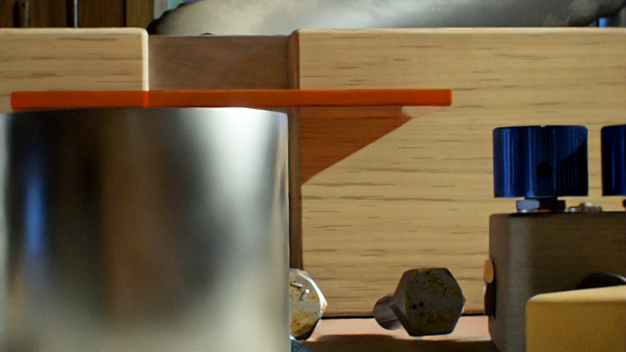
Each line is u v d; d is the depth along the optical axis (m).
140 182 0.223
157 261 0.223
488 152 0.520
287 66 0.533
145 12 4.428
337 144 0.514
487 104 0.520
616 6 0.807
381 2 0.733
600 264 0.333
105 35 0.507
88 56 0.506
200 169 0.225
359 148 0.515
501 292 0.355
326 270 0.513
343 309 0.513
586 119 0.524
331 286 0.513
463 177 0.519
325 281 0.513
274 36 0.533
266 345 0.233
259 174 0.232
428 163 0.518
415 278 0.420
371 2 0.731
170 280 0.223
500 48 0.521
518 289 0.334
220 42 0.531
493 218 0.397
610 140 0.341
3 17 4.400
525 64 0.522
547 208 0.341
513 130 0.340
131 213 0.223
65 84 0.505
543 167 0.341
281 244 0.238
